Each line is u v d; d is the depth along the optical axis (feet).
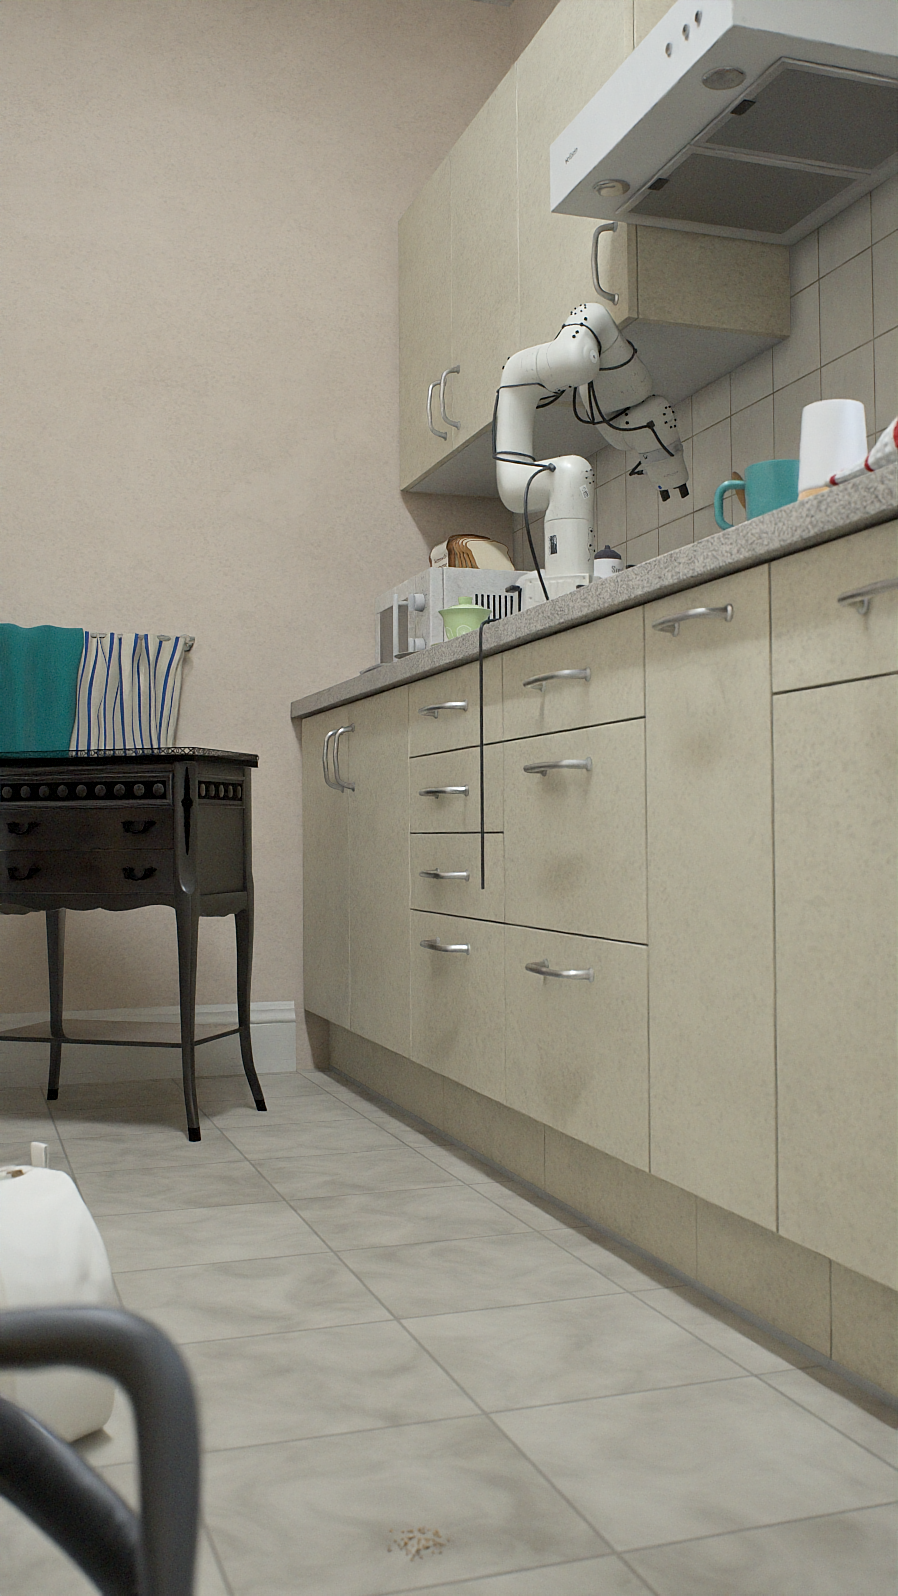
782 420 8.552
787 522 4.893
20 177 11.421
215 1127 9.583
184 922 9.254
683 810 5.756
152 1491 1.549
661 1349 5.385
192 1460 1.574
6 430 11.345
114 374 11.618
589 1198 7.113
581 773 6.683
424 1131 9.408
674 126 6.989
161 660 11.479
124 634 11.382
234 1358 5.327
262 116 12.047
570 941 6.801
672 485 8.565
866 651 4.605
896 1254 4.454
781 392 8.561
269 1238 6.924
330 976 11.064
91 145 11.600
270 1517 4.071
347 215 12.259
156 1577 1.505
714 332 8.408
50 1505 1.973
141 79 11.738
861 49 6.304
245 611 11.907
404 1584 3.698
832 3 6.262
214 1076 11.625
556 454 11.107
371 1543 3.916
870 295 7.726
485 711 7.875
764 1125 5.182
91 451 11.547
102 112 11.634
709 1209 5.990
